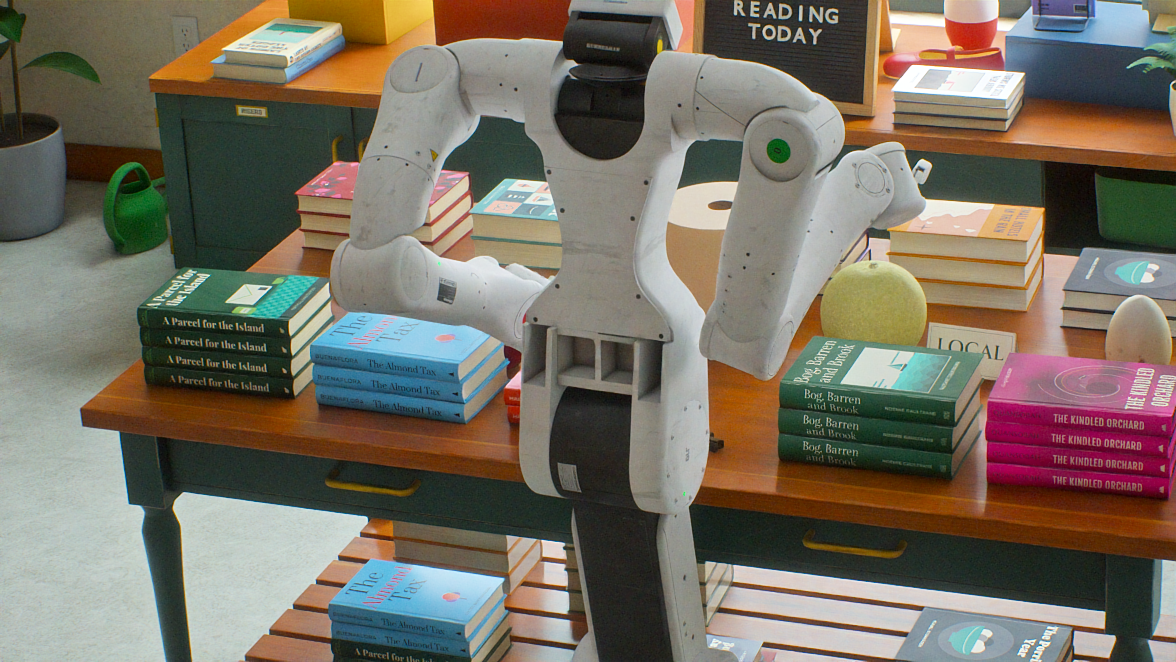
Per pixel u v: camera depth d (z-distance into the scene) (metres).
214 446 4.087
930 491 3.698
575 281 3.430
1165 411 3.607
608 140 3.367
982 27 5.951
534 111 3.389
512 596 4.653
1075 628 4.472
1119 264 4.212
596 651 3.704
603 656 3.693
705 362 3.507
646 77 3.350
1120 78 5.648
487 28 6.134
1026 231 4.203
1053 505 3.644
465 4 6.128
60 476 5.605
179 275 4.189
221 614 5.055
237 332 4.045
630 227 3.378
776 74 3.292
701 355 3.491
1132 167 5.440
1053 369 3.742
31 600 5.133
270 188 6.184
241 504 5.454
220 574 5.195
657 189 3.369
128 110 7.054
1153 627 3.655
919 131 5.589
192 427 4.011
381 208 3.311
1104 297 4.126
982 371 4.010
